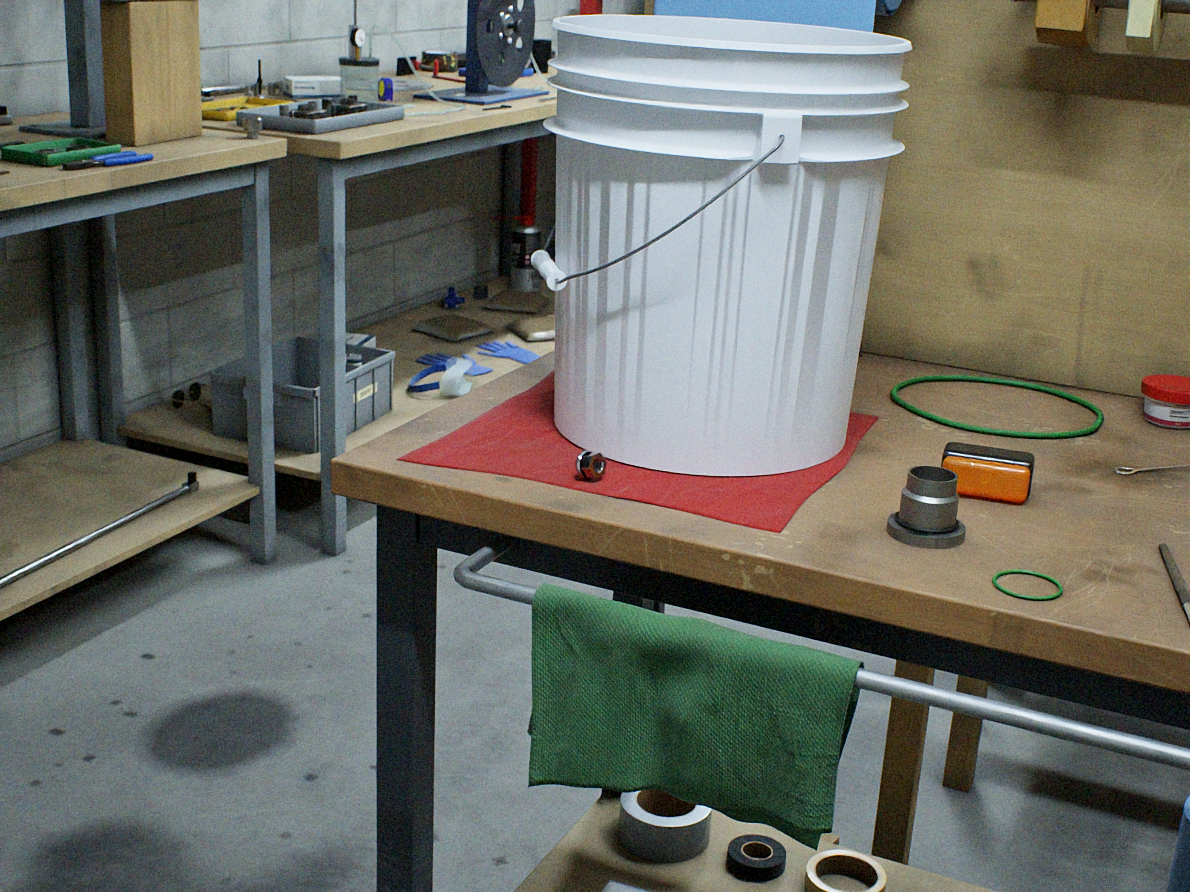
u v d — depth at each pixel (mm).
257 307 3067
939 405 1509
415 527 1313
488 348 4260
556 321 1351
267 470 3192
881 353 1674
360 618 3031
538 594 1155
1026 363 1608
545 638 1164
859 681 1063
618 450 1298
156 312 3633
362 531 3453
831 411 1312
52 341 3340
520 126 3719
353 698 2724
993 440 1413
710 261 1214
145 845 2269
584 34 1206
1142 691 1076
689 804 1876
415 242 4639
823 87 1178
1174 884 1558
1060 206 1548
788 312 1239
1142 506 1266
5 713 2611
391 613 1349
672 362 1250
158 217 3577
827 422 1312
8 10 3056
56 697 2673
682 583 1217
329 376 3184
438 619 3045
